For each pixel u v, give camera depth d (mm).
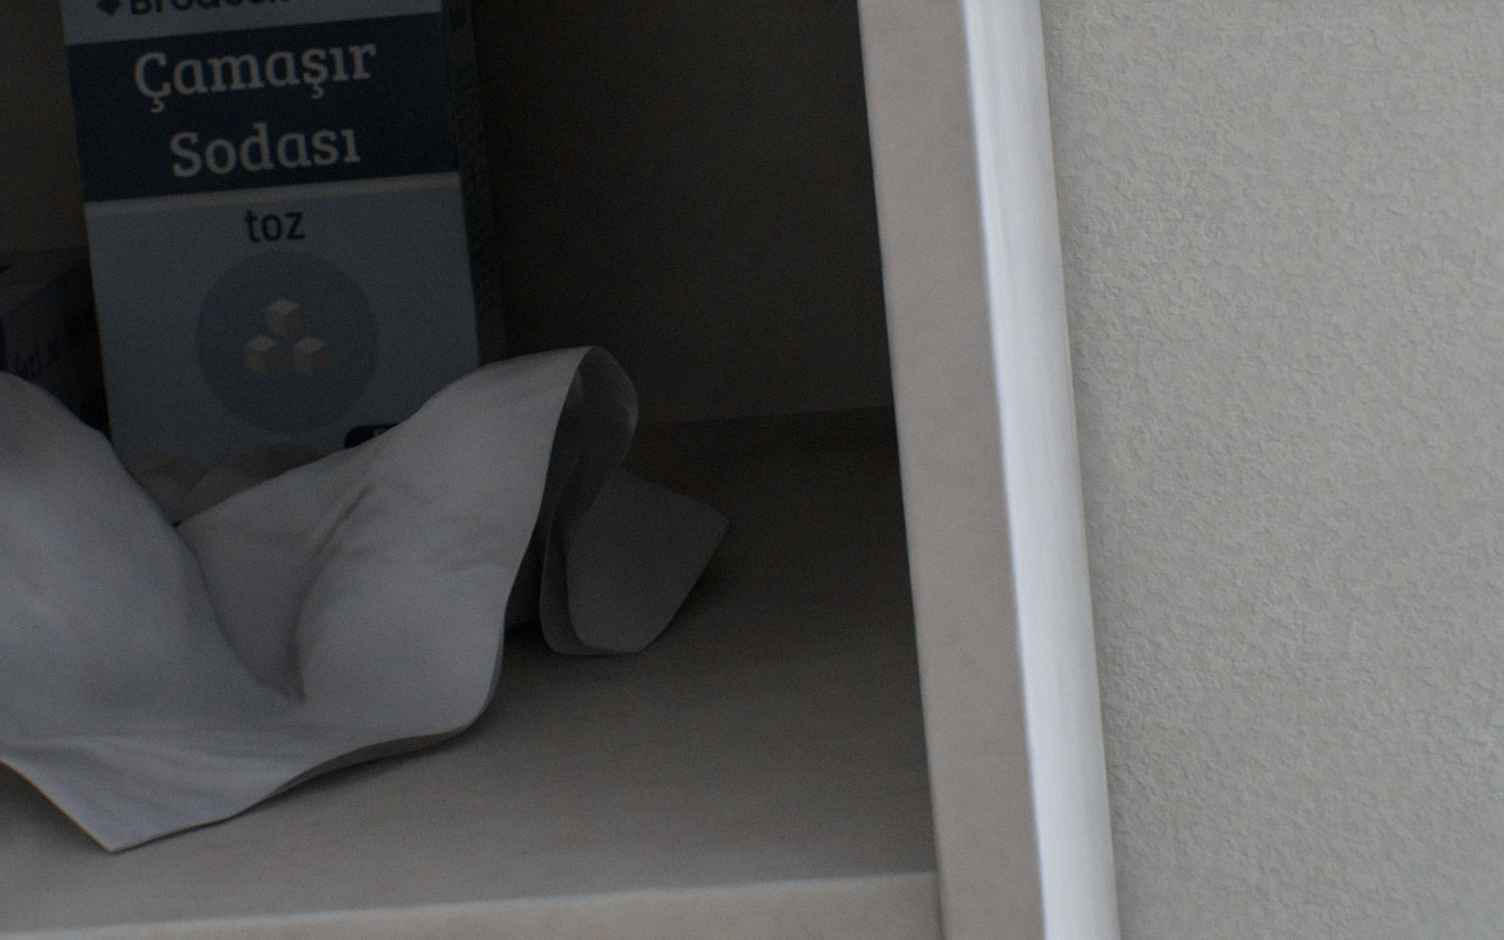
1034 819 742
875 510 1053
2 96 1194
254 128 1109
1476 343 1183
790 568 1000
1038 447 875
